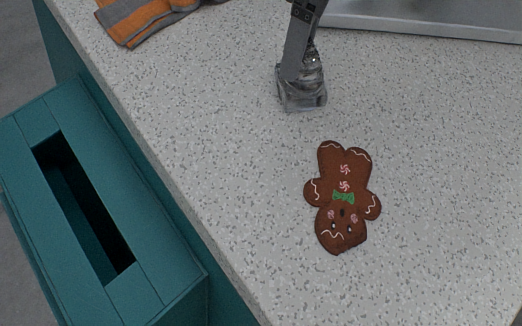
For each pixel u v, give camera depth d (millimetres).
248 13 525
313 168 427
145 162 457
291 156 431
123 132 480
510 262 401
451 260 395
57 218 448
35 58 1687
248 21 518
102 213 739
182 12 508
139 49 478
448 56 530
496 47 551
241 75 475
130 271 431
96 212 725
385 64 510
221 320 478
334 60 503
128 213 461
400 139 457
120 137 501
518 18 557
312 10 380
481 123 482
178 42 489
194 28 503
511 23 550
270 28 517
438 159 450
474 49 543
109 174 481
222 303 445
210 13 518
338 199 407
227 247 377
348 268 381
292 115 456
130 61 468
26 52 1697
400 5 538
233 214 393
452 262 395
